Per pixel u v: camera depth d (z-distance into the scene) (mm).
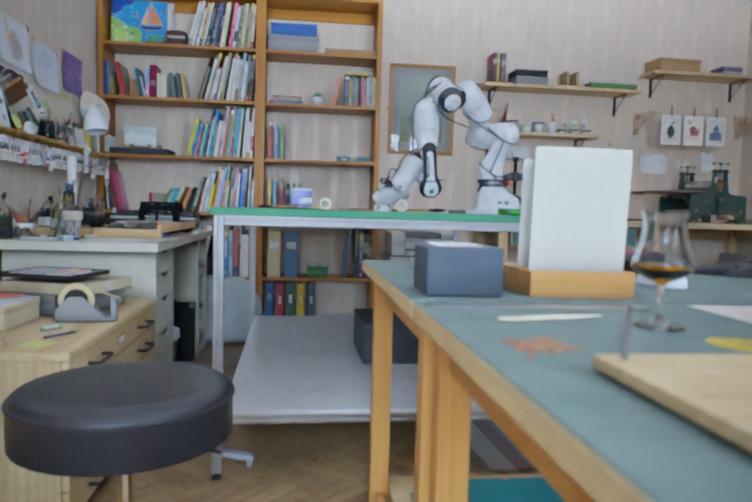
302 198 2685
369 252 4281
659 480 305
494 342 621
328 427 2542
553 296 972
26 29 2974
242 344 4024
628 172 991
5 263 2439
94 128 3311
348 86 4182
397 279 1163
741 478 310
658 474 312
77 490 1650
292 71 4402
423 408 945
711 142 4559
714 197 4291
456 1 4502
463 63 4541
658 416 404
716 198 4286
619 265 1009
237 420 2021
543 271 971
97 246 2374
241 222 1973
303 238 4498
